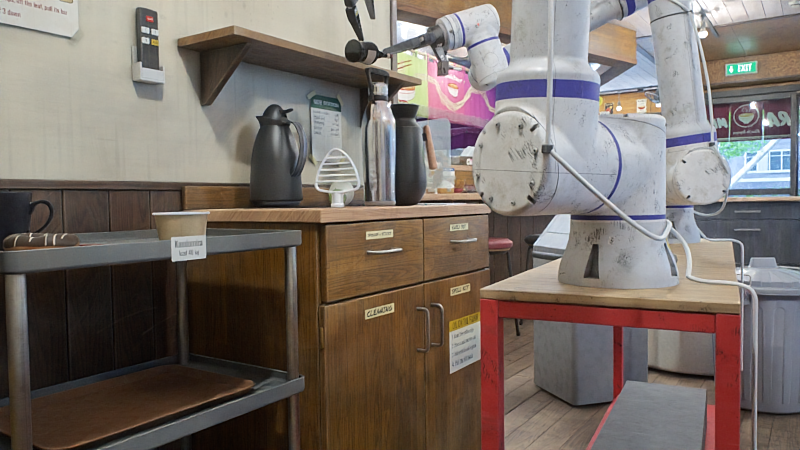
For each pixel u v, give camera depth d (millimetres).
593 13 1935
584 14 926
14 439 855
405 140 1779
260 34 1521
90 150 1389
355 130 2180
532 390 2838
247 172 1771
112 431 1056
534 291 998
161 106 1537
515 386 2902
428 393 1713
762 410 2492
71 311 1357
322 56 1711
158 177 1532
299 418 1316
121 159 1451
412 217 1633
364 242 1464
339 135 2099
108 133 1424
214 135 1673
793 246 4207
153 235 1458
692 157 1765
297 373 1307
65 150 1343
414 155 1785
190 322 1597
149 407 1178
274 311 1430
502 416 1048
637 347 2653
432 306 1725
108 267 1427
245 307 1482
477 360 1957
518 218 4705
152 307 1523
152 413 1144
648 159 1023
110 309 1432
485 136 972
